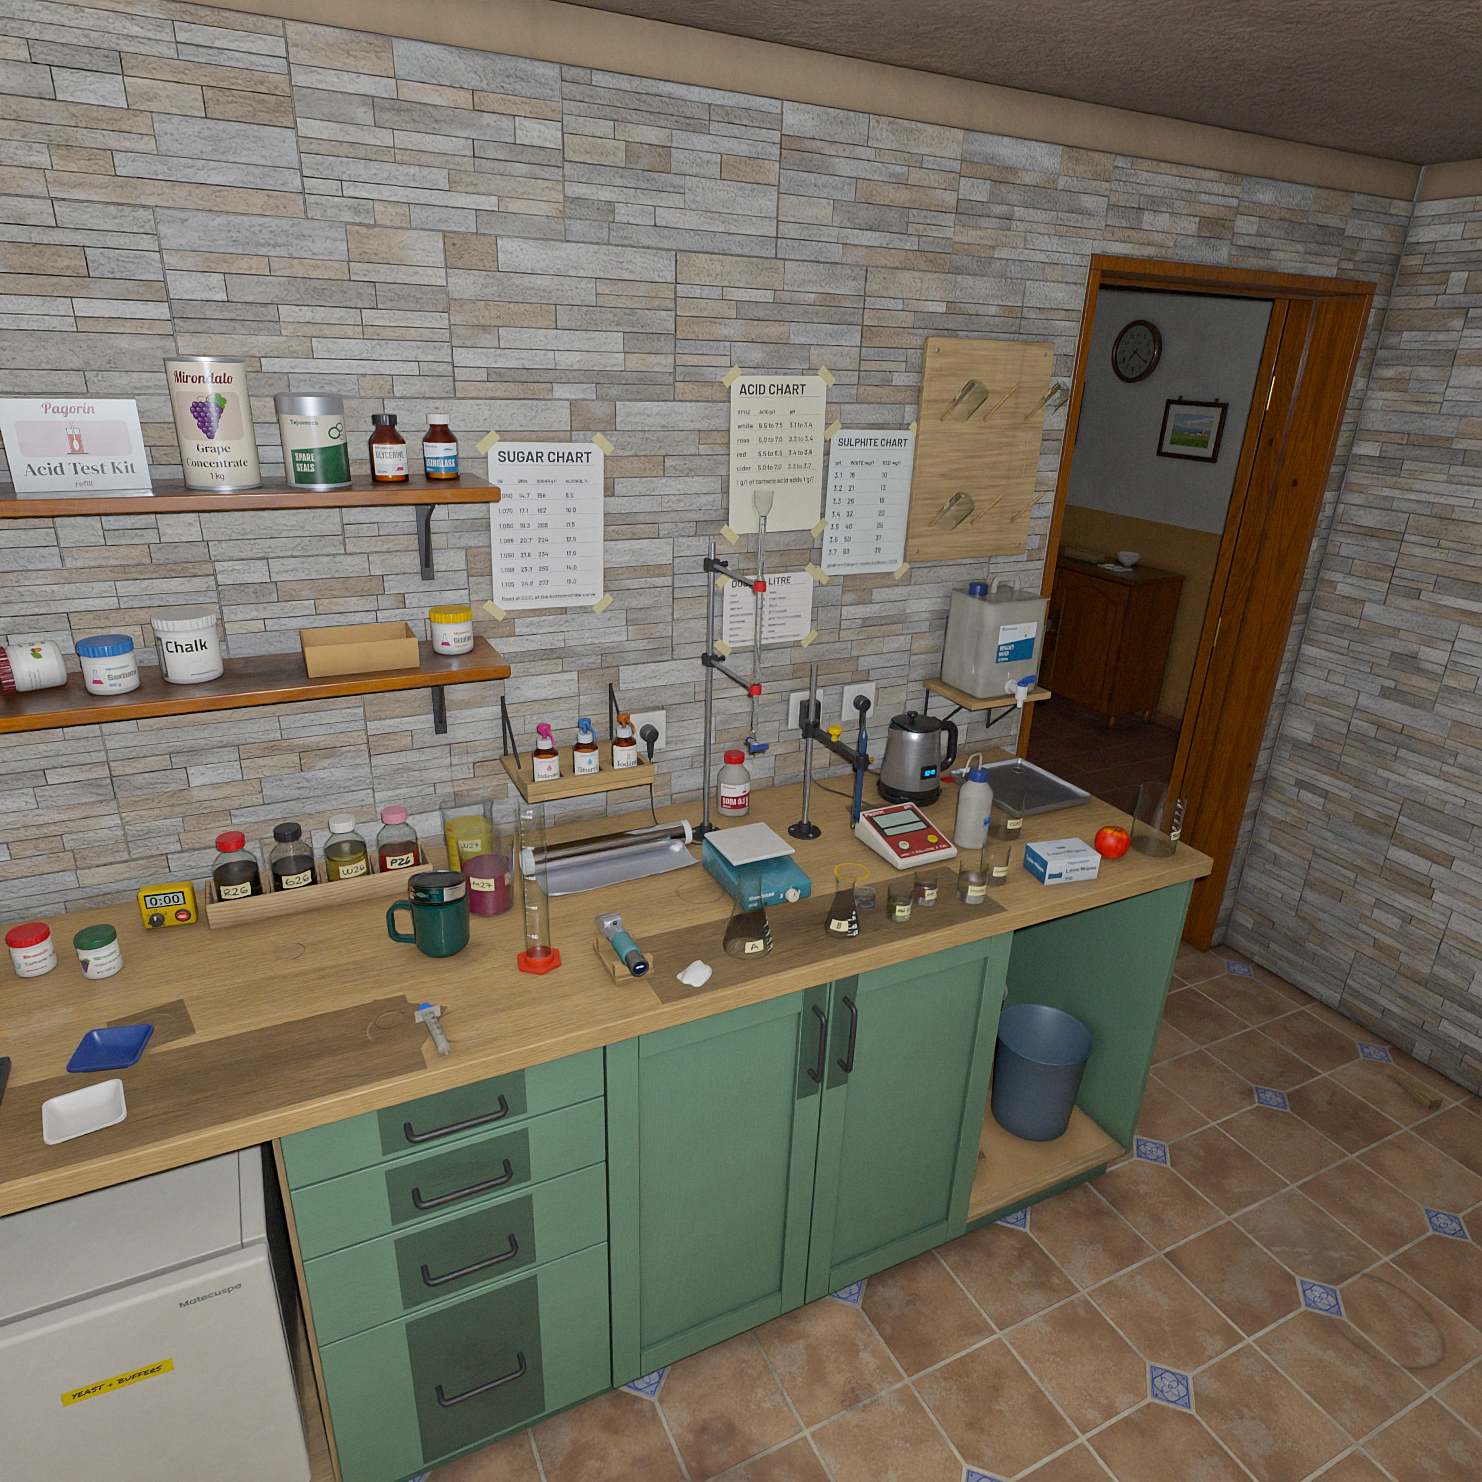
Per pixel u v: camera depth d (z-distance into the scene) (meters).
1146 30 1.546
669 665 2.001
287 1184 1.306
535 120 1.552
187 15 1.326
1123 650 5.046
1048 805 2.122
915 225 1.903
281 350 1.510
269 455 1.548
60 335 1.384
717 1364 1.884
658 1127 1.558
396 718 1.788
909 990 1.713
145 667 1.561
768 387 1.879
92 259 1.370
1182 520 5.040
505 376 1.668
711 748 2.120
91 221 1.355
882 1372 1.880
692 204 1.707
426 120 1.489
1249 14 1.460
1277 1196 2.313
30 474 1.316
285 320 1.498
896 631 2.231
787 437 1.934
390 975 1.507
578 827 1.992
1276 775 3.064
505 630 1.824
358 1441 1.494
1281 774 3.048
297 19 1.380
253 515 1.571
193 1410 1.384
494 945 1.591
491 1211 1.452
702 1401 1.816
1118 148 2.051
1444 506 2.533
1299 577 2.798
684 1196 1.641
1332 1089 2.666
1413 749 2.685
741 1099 1.620
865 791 2.204
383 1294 1.416
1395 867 2.771
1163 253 2.197
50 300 1.365
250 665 1.588
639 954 1.492
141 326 1.420
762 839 1.809
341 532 1.639
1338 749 2.875
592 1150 1.500
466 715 1.848
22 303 1.353
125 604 1.534
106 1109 1.227
